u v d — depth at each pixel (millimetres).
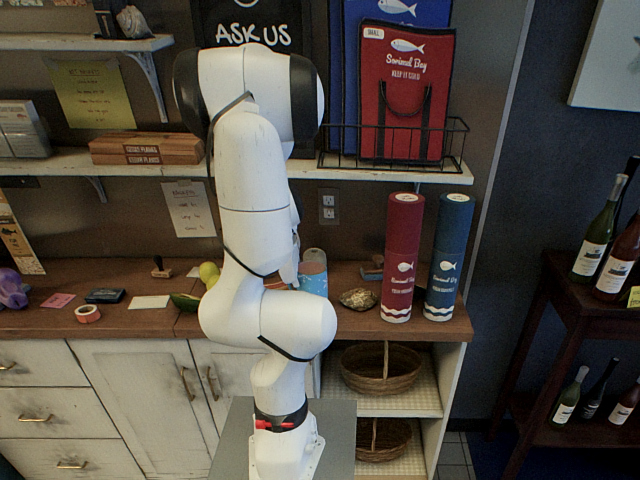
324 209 1392
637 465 2166
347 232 1459
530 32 1069
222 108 568
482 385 2022
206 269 1328
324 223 1429
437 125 1116
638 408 1963
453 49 1031
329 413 1109
